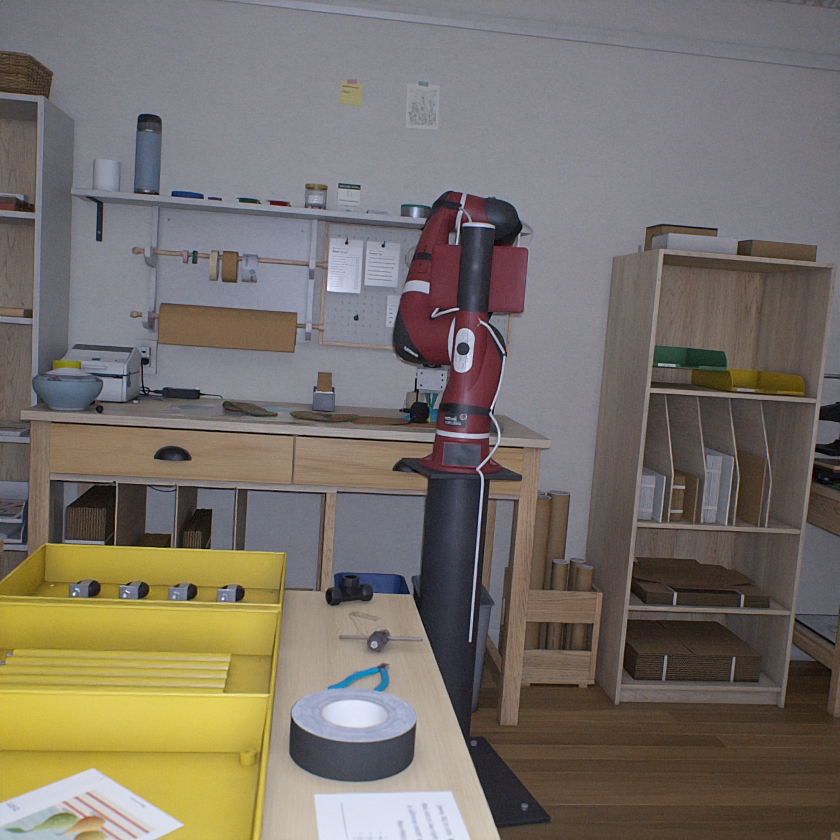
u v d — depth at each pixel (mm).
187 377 3209
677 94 3299
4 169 3041
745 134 3347
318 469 2651
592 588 3226
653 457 3173
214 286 3168
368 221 3094
